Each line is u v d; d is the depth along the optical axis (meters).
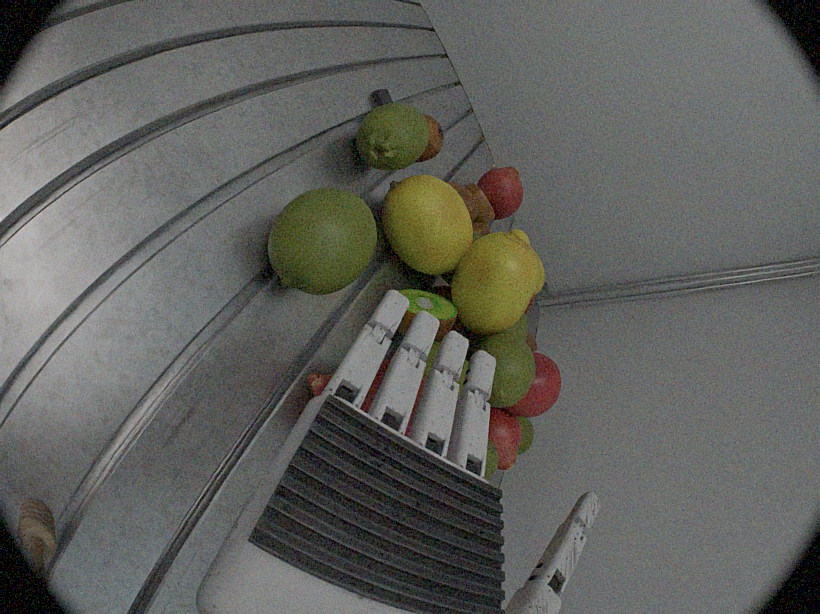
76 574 0.064
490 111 0.558
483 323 0.288
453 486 0.104
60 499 0.076
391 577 0.067
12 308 0.073
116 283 0.131
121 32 0.103
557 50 0.438
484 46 0.480
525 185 0.626
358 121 0.310
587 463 0.441
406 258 0.294
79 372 0.102
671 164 0.472
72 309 0.109
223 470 0.166
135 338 0.130
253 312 0.191
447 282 0.362
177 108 0.148
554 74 0.469
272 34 0.205
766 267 0.459
